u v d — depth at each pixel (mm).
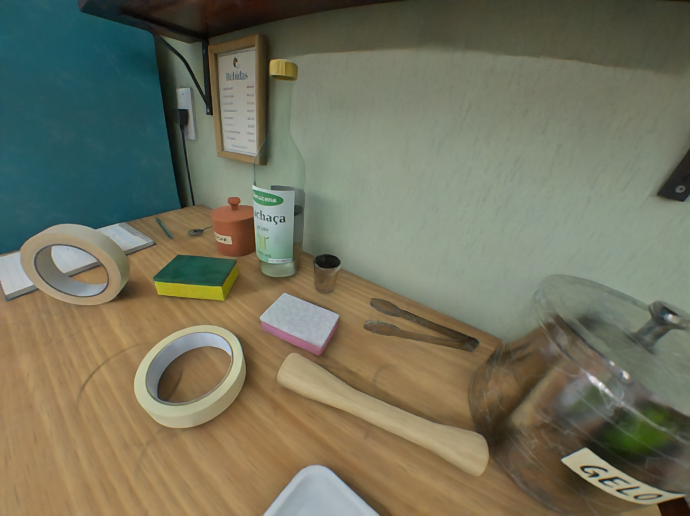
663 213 169
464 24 196
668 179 158
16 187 301
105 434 143
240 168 465
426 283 343
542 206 226
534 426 138
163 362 197
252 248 412
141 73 395
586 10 147
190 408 156
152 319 248
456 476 158
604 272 213
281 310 268
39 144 308
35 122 294
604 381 103
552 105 188
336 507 132
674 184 154
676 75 134
